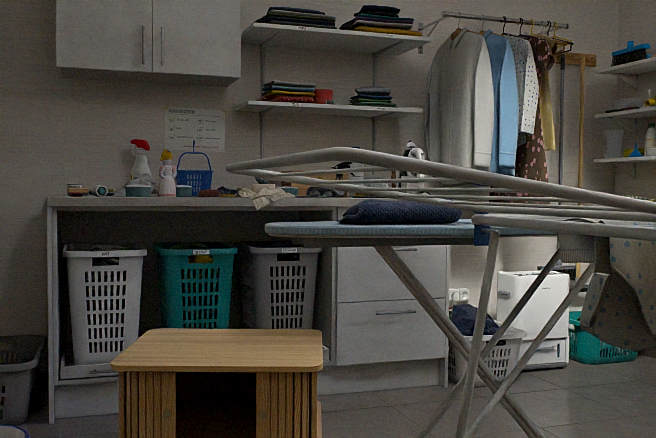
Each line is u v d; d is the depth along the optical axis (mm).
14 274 3331
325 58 3778
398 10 3546
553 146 3610
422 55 3959
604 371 3782
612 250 1039
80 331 2979
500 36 3522
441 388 3438
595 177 4368
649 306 1065
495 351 3455
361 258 3266
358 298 3270
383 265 3303
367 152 589
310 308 3302
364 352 3291
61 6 3040
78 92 3389
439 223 1925
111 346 3085
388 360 3331
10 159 3305
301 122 3750
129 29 3134
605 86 4365
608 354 3938
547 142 3663
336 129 3814
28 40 3308
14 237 3324
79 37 3069
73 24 3059
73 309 2974
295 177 1085
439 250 3394
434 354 3408
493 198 877
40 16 3320
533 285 2186
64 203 2824
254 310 3265
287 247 3225
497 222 1125
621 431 2833
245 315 3471
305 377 1521
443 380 3442
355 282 3262
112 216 3439
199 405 1837
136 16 3141
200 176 3592
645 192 4175
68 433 2758
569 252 1124
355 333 3272
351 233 1767
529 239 4233
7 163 3301
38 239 3358
